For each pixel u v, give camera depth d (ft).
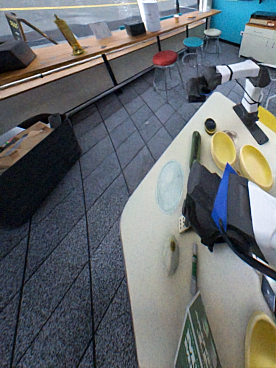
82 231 3.392
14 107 4.432
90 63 5.360
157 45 7.357
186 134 2.386
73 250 3.259
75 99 5.350
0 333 2.915
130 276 1.557
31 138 3.452
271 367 1.355
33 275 3.172
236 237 1.020
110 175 3.958
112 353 2.681
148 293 1.503
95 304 2.898
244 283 1.530
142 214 1.781
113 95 6.154
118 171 3.997
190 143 2.278
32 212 3.644
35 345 2.803
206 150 2.204
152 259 1.598
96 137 4.744
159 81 6.789
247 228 0.996
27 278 3.166
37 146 3.301
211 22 11.138
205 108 2.799
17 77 3.175
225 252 1.616
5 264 3.318
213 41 11.193
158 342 1.396
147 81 6.822
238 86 6.470
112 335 2.746
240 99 5.812
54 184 3.887
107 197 3.675
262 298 1.499
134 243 1.663
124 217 1.782
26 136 3.504
